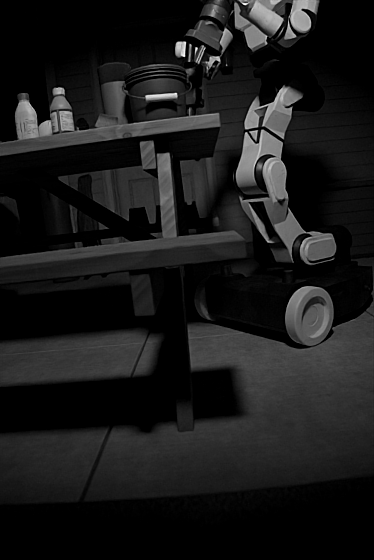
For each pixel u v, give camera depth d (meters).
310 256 1.663
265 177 1.519
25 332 2.049
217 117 1.106
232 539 0.633
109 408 1.140
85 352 1.647
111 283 3.251
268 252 3.122
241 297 1.611
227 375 1.280
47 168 1.524
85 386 1.309
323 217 3.074
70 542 0.658
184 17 3.479
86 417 1.099
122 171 3.836
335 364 1.260
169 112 1.229
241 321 1.653
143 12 3.477
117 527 0.685
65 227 3.520
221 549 0.615
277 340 1.541
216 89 3.570
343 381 1.139
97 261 0.790
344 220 3.074
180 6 3.463
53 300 2.816
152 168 1.145
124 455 0.903
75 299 2.765
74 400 1.213
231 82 3.560
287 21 1.315
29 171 1.477
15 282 0.800
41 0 3.460
